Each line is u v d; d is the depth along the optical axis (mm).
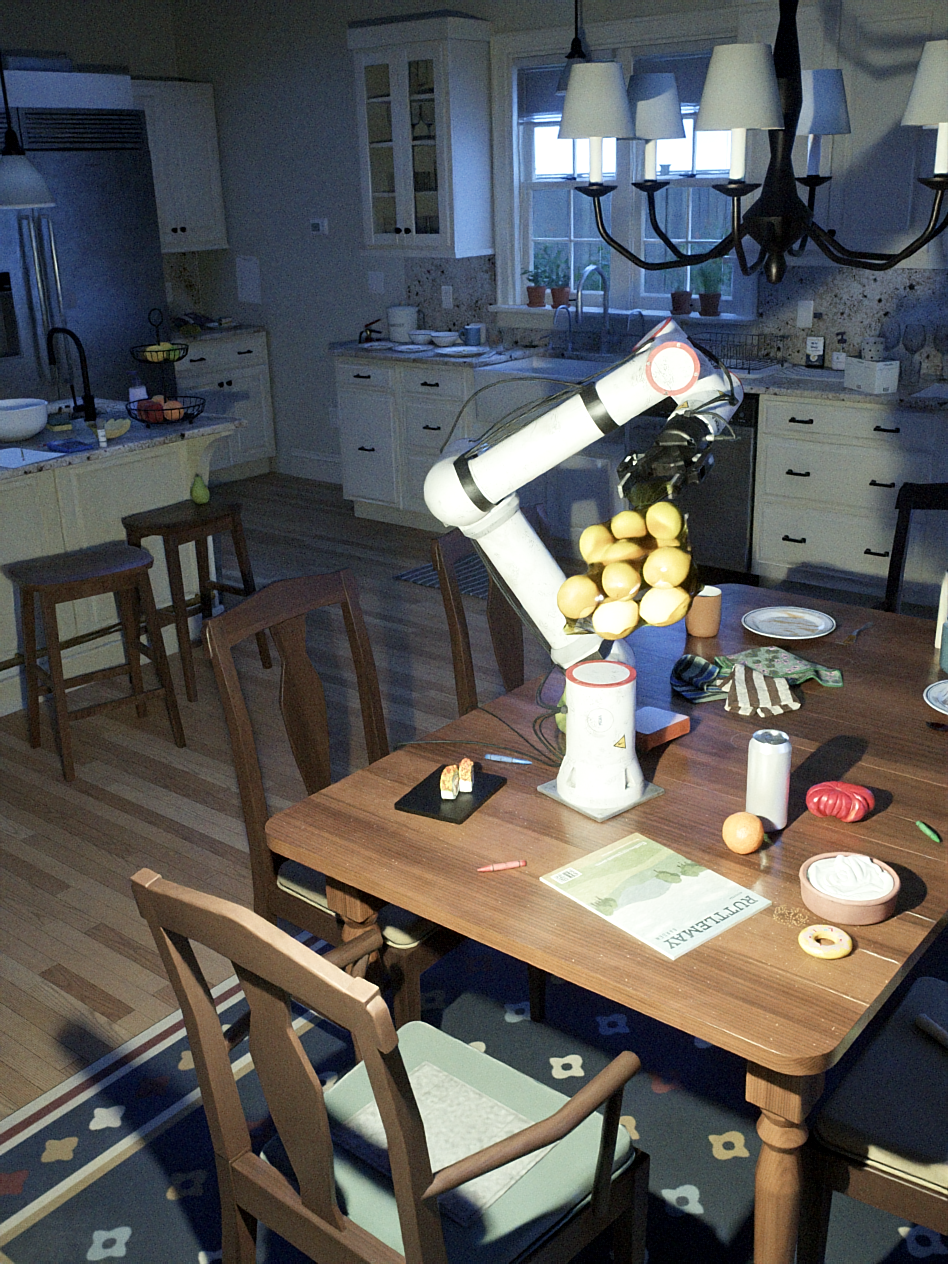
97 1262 2198
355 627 2712
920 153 4745
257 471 7994
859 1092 1871
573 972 1699
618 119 1922
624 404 1894
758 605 3051
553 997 2864
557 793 2145
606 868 1918
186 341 7238
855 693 2532
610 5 5719
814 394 4962
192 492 4648
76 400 5268
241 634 2476
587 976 1684
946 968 2924
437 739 2384
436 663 4846
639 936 1747
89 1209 2312
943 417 4709
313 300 7428
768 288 5610
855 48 4788
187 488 4941
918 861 1921
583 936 1759
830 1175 1827
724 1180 2334
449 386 6148
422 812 2097
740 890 1849
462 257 6626
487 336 6671
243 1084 2619
